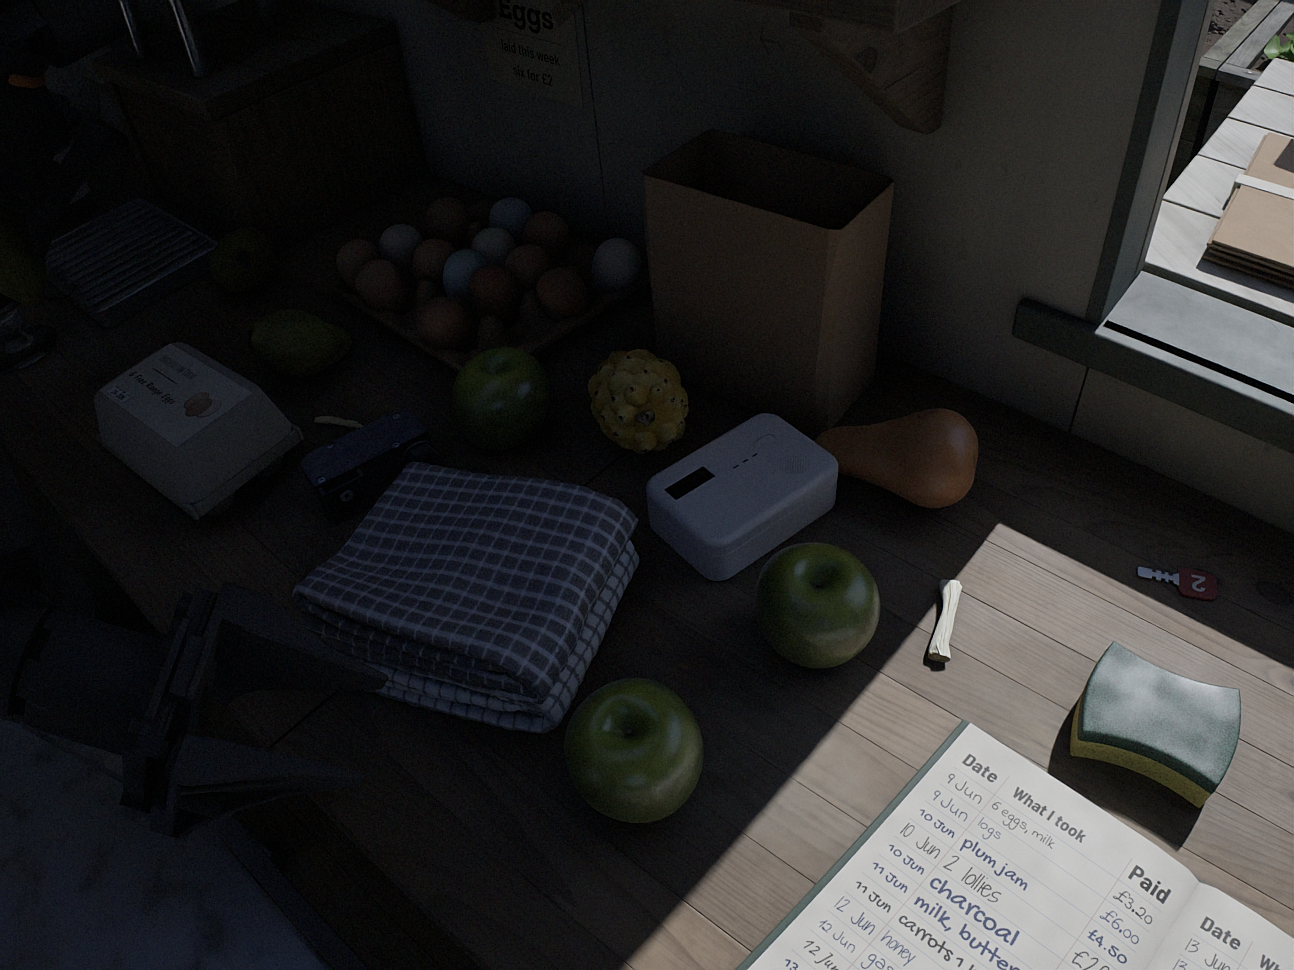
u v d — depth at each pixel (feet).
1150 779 1.645
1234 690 1.657
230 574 2.147
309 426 2.513
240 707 1.881
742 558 2.033
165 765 1.325
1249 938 1.381
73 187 2.170
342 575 1.822
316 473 2.208
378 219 3.320
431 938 4.315
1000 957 1.410
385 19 3.173
